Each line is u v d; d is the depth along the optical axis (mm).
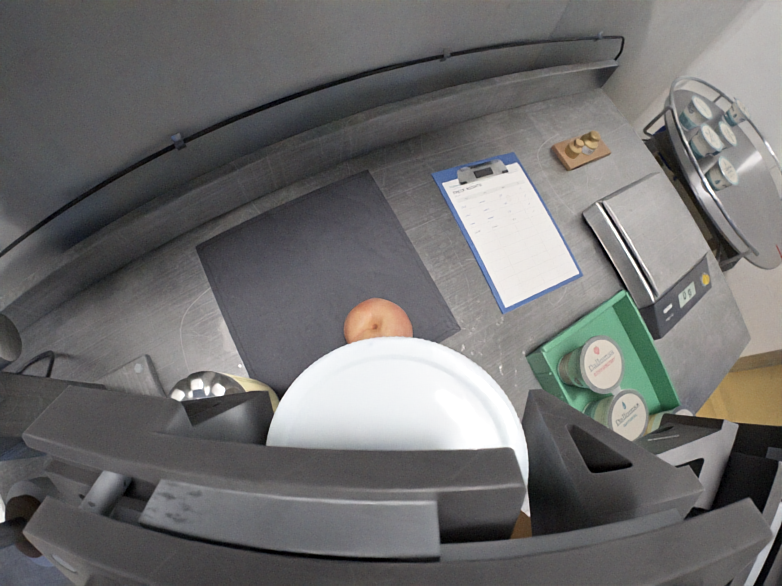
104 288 440
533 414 97
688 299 534
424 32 435
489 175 562
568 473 71
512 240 539
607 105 672
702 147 629
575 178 597
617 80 832
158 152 382
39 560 192
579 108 651
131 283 448
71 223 391
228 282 468
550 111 633
